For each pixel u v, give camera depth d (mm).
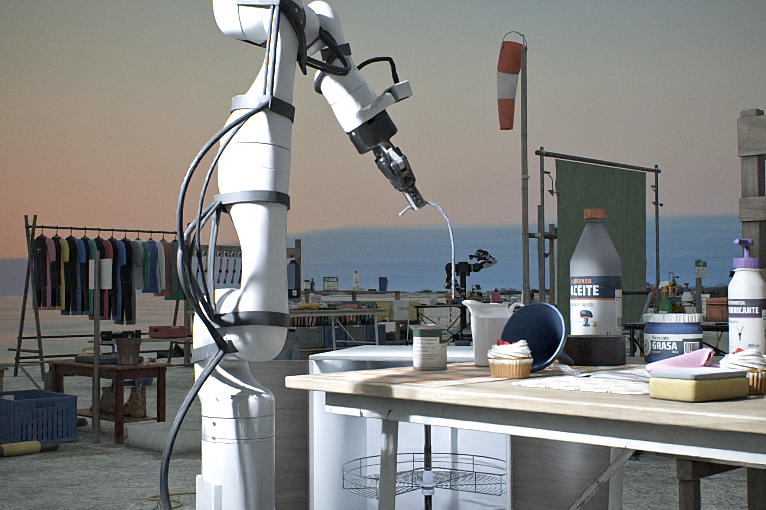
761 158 3449
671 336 1760
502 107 7446
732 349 1720
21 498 4461
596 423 1194
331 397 1526
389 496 1483
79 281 11128
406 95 1646
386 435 1483
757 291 1701
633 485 4681
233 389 1270
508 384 1399
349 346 11689
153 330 10159
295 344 4668
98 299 6121
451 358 2556
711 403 1147
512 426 1282
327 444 2750
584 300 1899
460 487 2765
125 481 4853
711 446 1091
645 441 1147
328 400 1530
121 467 5247
